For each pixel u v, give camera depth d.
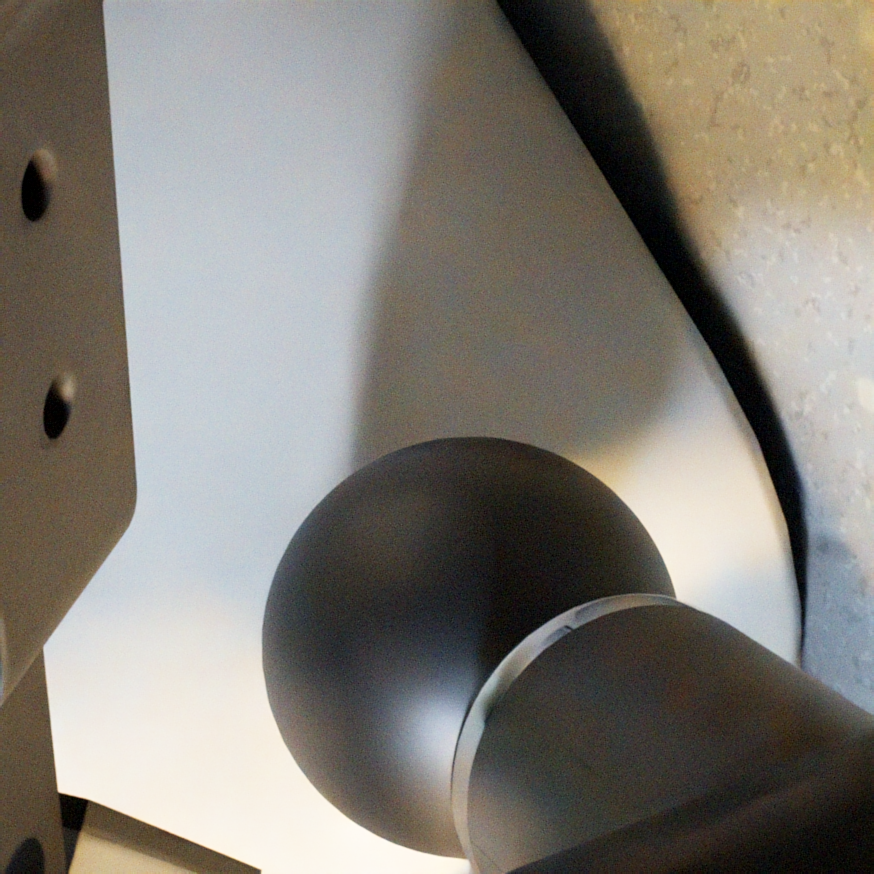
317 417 0.304
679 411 0.321
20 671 0.083
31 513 0.081
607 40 0.344
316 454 0.301
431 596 0.243
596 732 0.208
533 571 0.244
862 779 0.177
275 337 0.308
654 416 0.319
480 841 0.221
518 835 0.213
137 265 0.308
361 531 0.250
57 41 0.076
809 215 0.315
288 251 0.315
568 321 0.322
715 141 0.329
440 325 0.316
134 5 0.328
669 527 0.315
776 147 0.317
